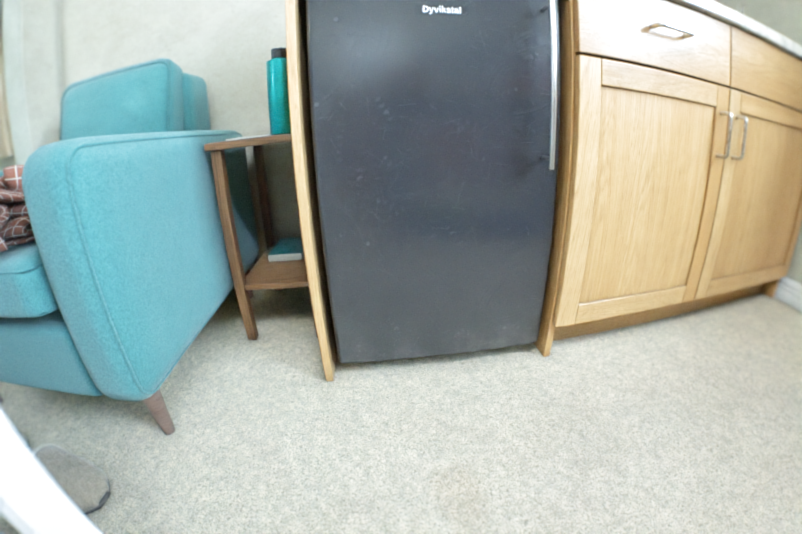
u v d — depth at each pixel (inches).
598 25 20.89
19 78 27.57
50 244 13.55
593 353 31.02
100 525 13.31
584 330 33.96
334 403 26.90
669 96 23.26
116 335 16.37
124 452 19.33
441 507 17.64
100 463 17.79
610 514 15.32
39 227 13.15
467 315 29.14
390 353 29.62
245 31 37.87
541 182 25.89
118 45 35.31
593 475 18.29
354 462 21.18
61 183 12.94
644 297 29.68
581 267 27.51
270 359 32.57
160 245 21.40
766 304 34.19
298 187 23.70
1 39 29.91
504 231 26.92
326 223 25.19
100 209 15.29
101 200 15.36
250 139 28.51
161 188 21.76
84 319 15.22
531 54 22.49
